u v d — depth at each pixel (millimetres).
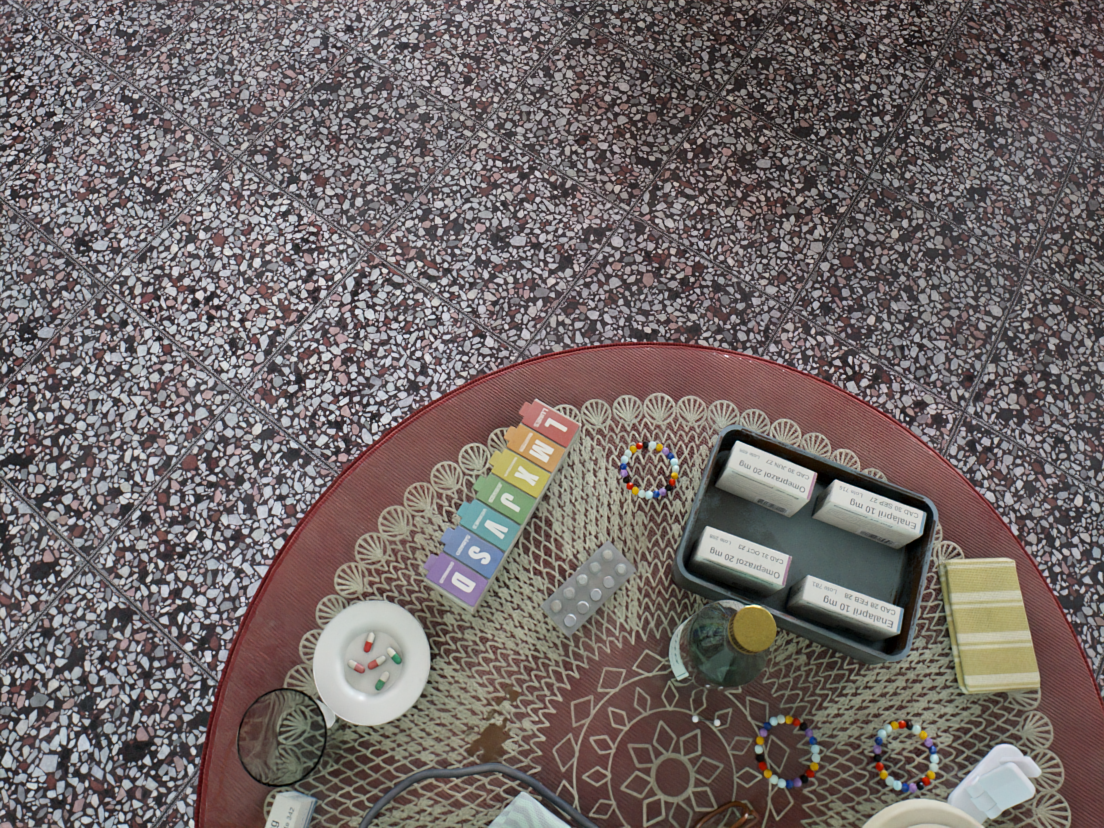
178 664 1546
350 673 896
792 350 1899
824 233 2053
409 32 2345
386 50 2311
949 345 1910
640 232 2045
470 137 2173
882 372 1875
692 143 2178
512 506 967
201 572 1632
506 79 2269
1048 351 1905
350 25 2354
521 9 2395
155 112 2193
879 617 868
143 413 1791
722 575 927
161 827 1410
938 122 2229
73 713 1495
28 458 1733
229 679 903
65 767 1450
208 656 1555
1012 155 2181
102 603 1595
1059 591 1640
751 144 2180
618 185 2110
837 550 972
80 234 2007
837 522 973
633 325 1924
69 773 1445
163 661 1547
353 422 1796
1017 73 2322
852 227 2063
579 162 2142
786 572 885
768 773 851
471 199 2081
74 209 2041
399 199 2077
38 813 1411
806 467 992
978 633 919
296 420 1795
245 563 1644
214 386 1827
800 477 937
